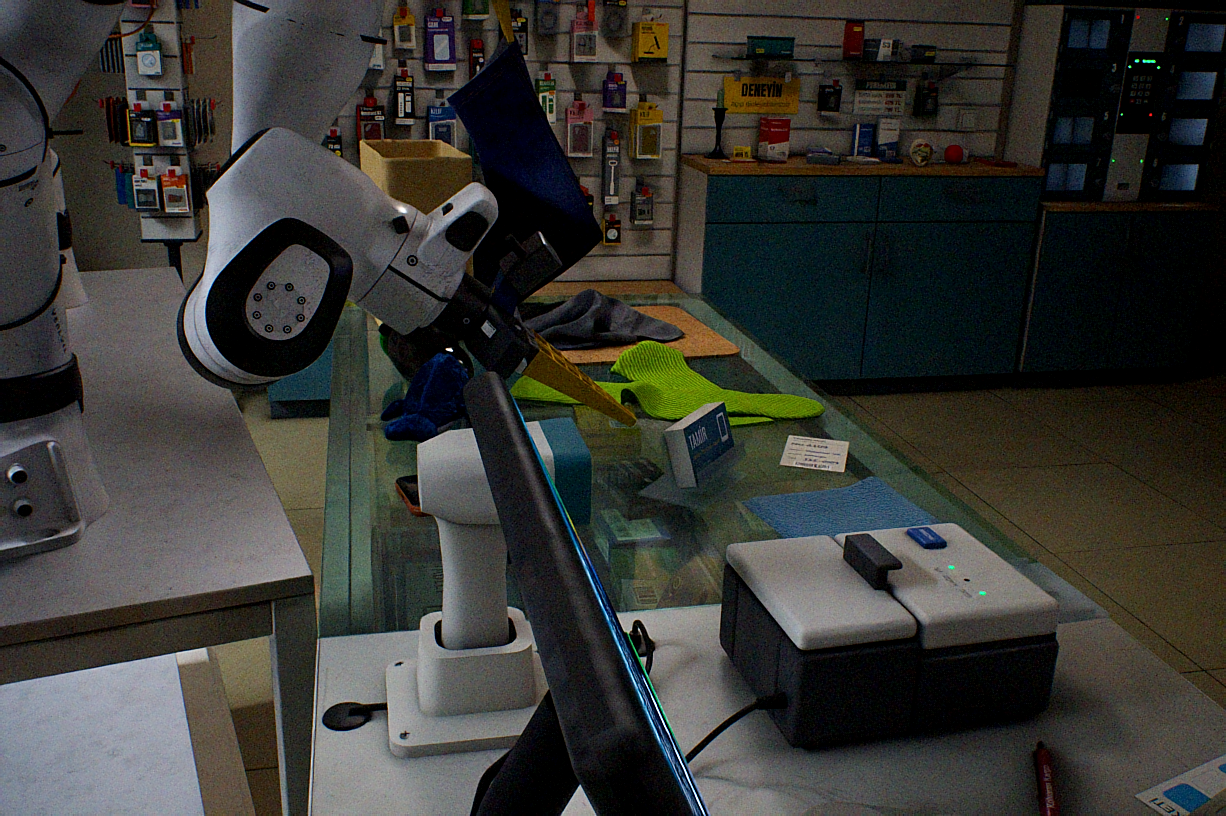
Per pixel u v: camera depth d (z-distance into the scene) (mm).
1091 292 4415
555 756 367
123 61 3525
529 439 414
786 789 614
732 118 4250
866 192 4078
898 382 4425
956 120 4447
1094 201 4414
